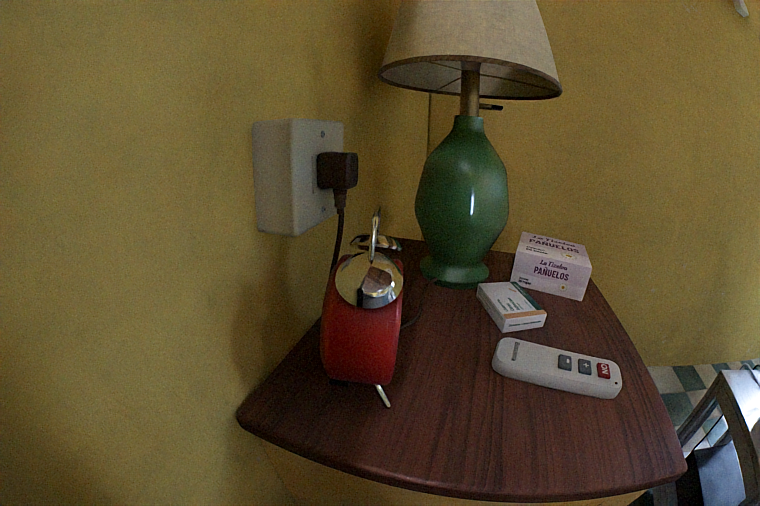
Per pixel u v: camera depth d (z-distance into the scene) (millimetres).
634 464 124
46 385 54
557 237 911
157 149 117
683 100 556
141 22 78
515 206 924
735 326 667
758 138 383
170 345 139
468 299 379
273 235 237
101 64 68
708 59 416
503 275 448
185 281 151
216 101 149
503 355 248
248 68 167
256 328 226
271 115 205
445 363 267
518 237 956
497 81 422
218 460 171
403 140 628
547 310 350
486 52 232
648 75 590
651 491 386
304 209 213
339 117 318
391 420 204
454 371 256
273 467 253
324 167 214
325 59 260
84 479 55
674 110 590
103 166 87
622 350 257
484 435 186
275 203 203
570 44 665
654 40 519
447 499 178
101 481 66
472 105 348
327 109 288
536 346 257
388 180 555
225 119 161
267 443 221
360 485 202
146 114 104
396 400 224
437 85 453
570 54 679
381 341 176
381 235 217
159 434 121
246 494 201
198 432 155
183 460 135
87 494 51
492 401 219
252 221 208
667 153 660
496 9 222
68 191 71
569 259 374
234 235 191
